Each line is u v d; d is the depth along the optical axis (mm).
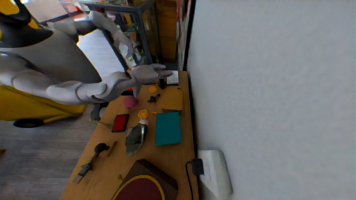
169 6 1913
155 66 369
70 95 229
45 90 237
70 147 946
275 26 91
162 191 209
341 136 51
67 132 1030
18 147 886
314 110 63
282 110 83
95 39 2460
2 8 663
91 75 463
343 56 51
